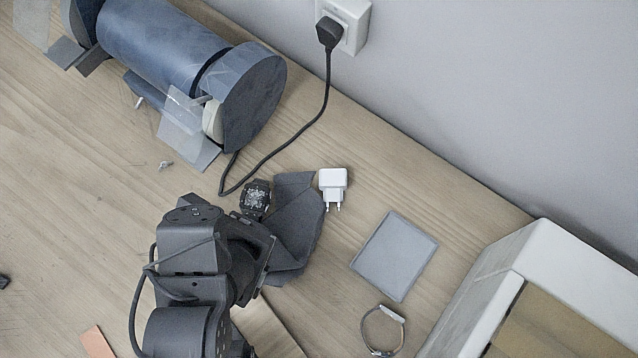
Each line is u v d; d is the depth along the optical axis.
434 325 0.712
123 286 0.731
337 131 0.820
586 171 0.593
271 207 0.774
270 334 0.696
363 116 0.829
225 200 0.778
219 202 0.777
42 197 0.780
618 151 0.529
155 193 0.782
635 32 0.402
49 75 0.857
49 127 0.822
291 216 0.738
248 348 0.573
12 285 0.732
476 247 0.751
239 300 0.568
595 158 0.563
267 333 0.697
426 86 0.665
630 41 0.412
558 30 0.449
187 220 0.440
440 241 0.755
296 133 0.812
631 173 0.545
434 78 0.638
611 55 0.435
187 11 0.904
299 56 0.847
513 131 0.622
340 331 0.709
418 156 0.804
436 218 0.767
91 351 0.695
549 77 0.504
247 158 0.803
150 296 0.726
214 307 0.420
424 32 0.574
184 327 0.383
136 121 0.826
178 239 0.427
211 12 0.903
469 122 0.670
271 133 0.818
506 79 0.549
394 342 0.704
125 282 0.733
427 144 0.806
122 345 0.703
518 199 0.760
